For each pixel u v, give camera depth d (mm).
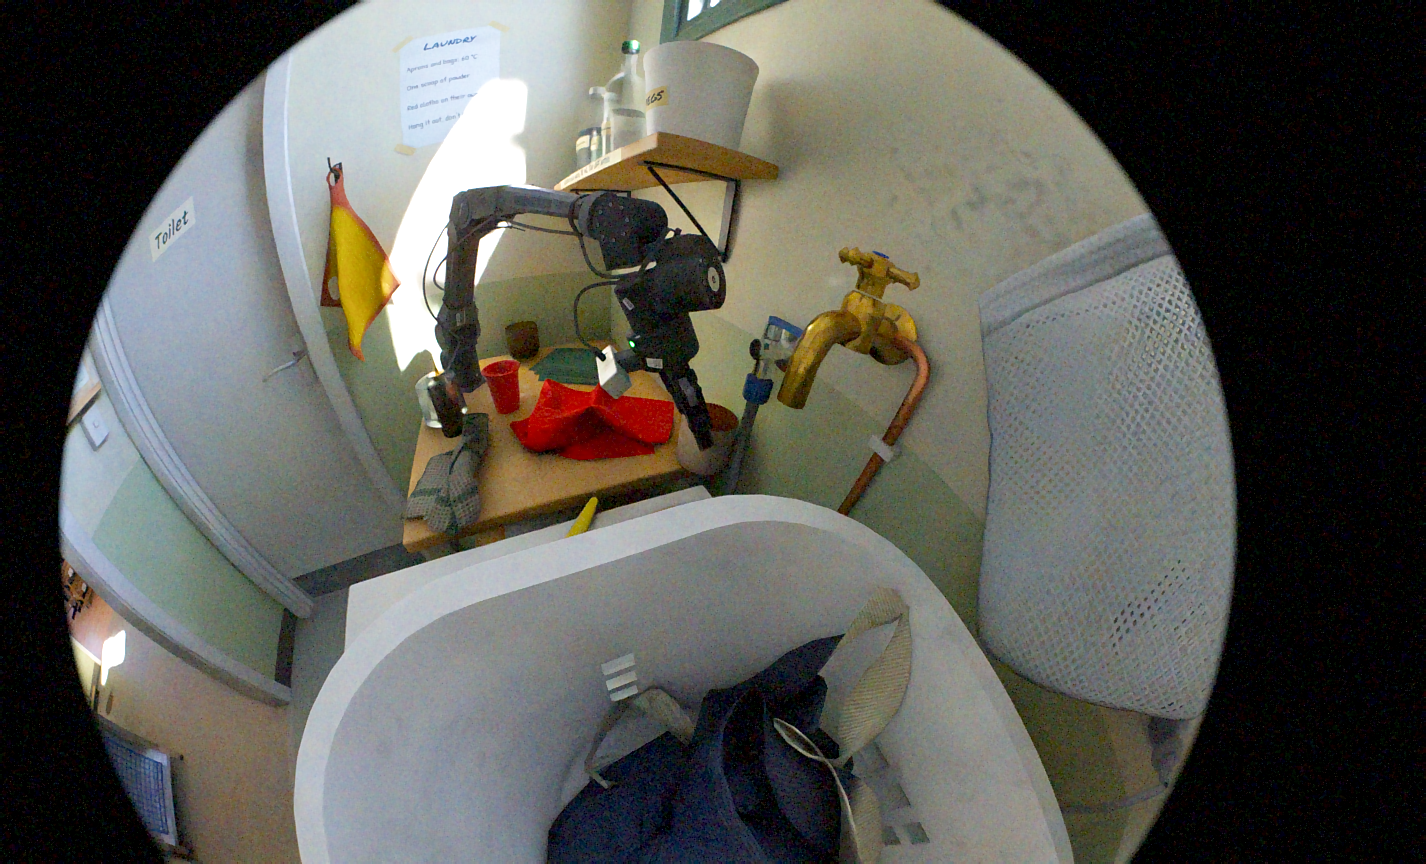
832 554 149
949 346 166
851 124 121
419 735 101
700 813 104
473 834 107
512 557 123
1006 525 129
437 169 344
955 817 83
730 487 451
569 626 138
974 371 154
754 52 117
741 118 169
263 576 733
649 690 219
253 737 540
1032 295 78
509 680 140
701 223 363
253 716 596
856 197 169
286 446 601
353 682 80
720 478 547
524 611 121
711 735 145
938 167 91
